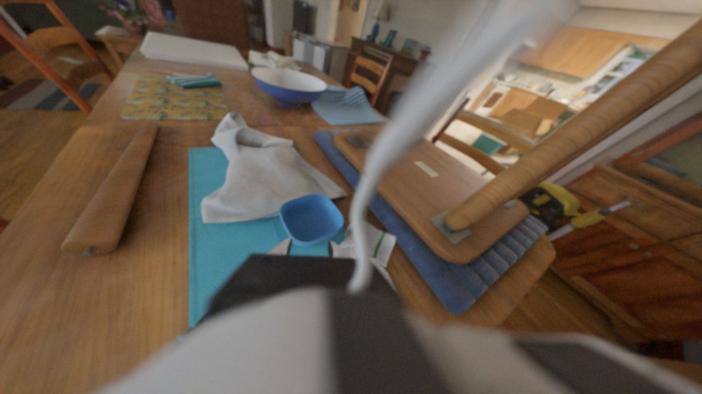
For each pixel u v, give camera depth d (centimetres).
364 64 134.3
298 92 61.9
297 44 169.7
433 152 58.1
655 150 94.0
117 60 146.0
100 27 233.4
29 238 23.1
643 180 93.3
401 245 33.4
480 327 27.6
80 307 19.8
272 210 33.8
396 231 34.3
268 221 32.5
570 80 418.6
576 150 19.1
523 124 274.0
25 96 147.9
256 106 66.1
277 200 34.0
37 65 60.2
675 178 91.4
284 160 42.1
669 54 13.9
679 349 100.3
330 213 34.5
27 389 15.6
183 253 25.8
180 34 161.6
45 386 15.9
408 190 40.0
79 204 27.5
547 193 79.2
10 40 55.0
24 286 20.0
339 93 100.6
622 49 357.9
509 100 473.7
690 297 89.5
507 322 103.0
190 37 141.5
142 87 56.7
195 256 25.8
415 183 42.6
